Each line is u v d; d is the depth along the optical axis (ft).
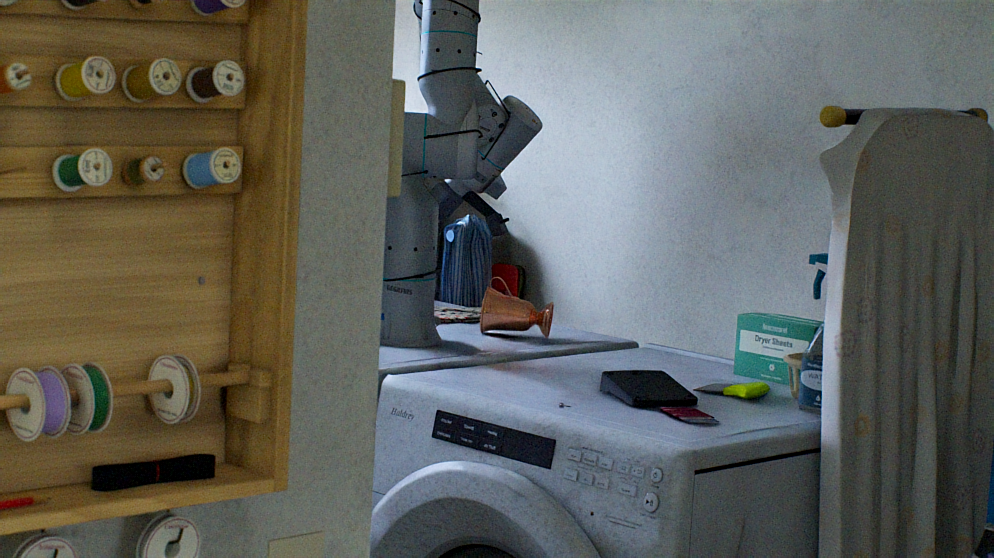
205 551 6.345
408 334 12.191
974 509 11.160
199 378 6.013
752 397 11.102
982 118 11.153
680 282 13.237
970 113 11.108
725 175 12.925
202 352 6.208
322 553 6.667
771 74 12.623
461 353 12.047
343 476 6.711
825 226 12.388
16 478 5.800
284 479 6.169
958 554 11.079
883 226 10.359
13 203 5.678
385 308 12.204
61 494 5.796
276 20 6.028
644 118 13.388
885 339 10.449
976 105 11.591
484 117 13.042
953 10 11.668
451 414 10.813
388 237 12.154
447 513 10.591
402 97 6.711
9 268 5.696
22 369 5.614
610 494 9.987
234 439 6.278
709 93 12.985
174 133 6.031
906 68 11.915
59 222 5.791
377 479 11.173
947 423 10.905
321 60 6.418
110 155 5.836
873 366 10.351
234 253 6.231
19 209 5.694
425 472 10.669
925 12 11.803
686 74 13.113
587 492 10.088
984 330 11.096
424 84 12.196
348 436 6.703
